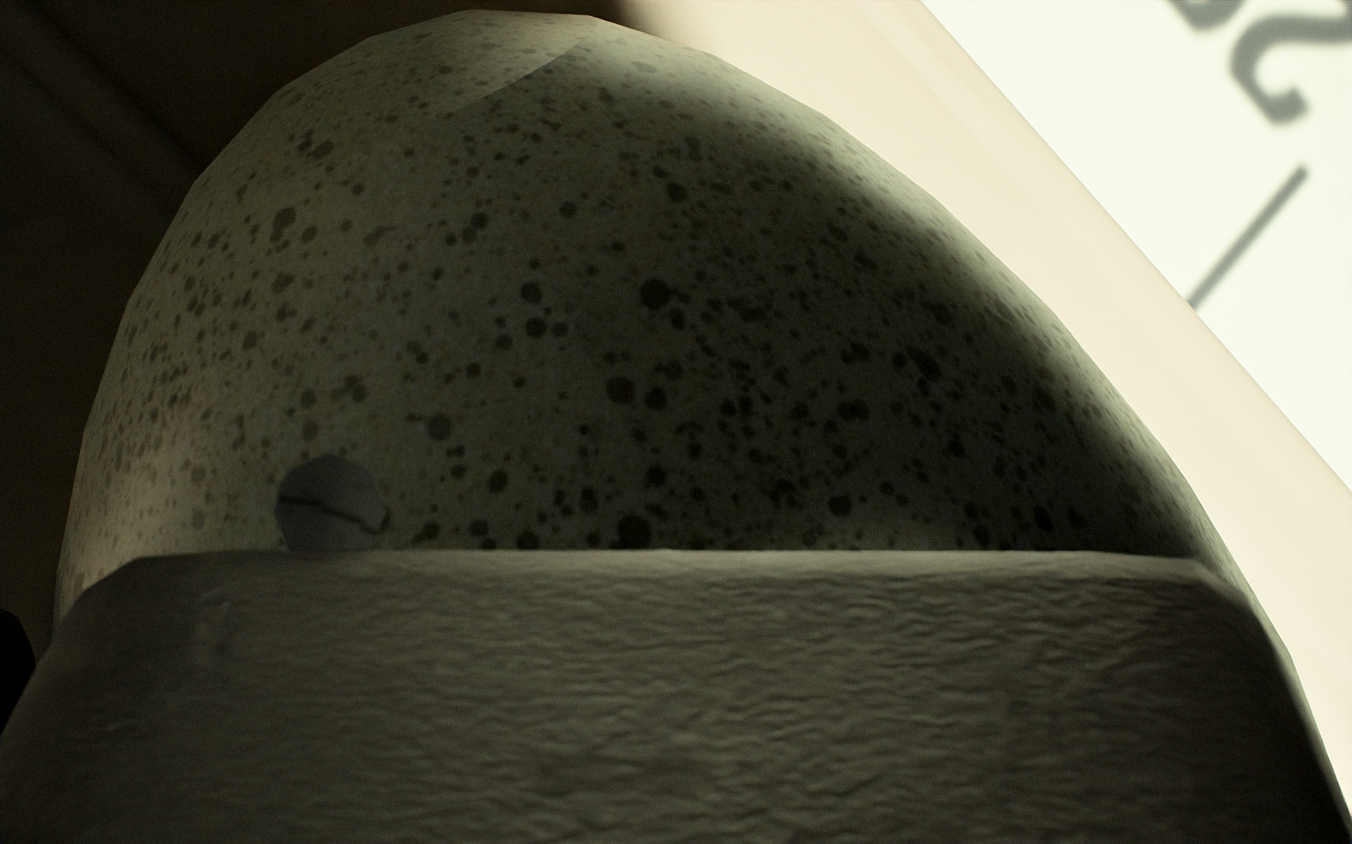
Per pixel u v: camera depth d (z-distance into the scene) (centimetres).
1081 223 17.6
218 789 5.4
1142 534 12.9
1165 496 13.3
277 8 15.9
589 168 12.5
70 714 5.7
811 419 12.2
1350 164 18.0
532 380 12.0
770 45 16.7
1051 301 17.6
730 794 5.3
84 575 13.1
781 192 12.8
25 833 5.2
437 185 12.5
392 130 12.7
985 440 12.5
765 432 12.1
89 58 15.6
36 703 5.8
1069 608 6.1
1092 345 17.8
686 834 5.2
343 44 16.0
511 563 6.4
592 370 12.1
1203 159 17.7
